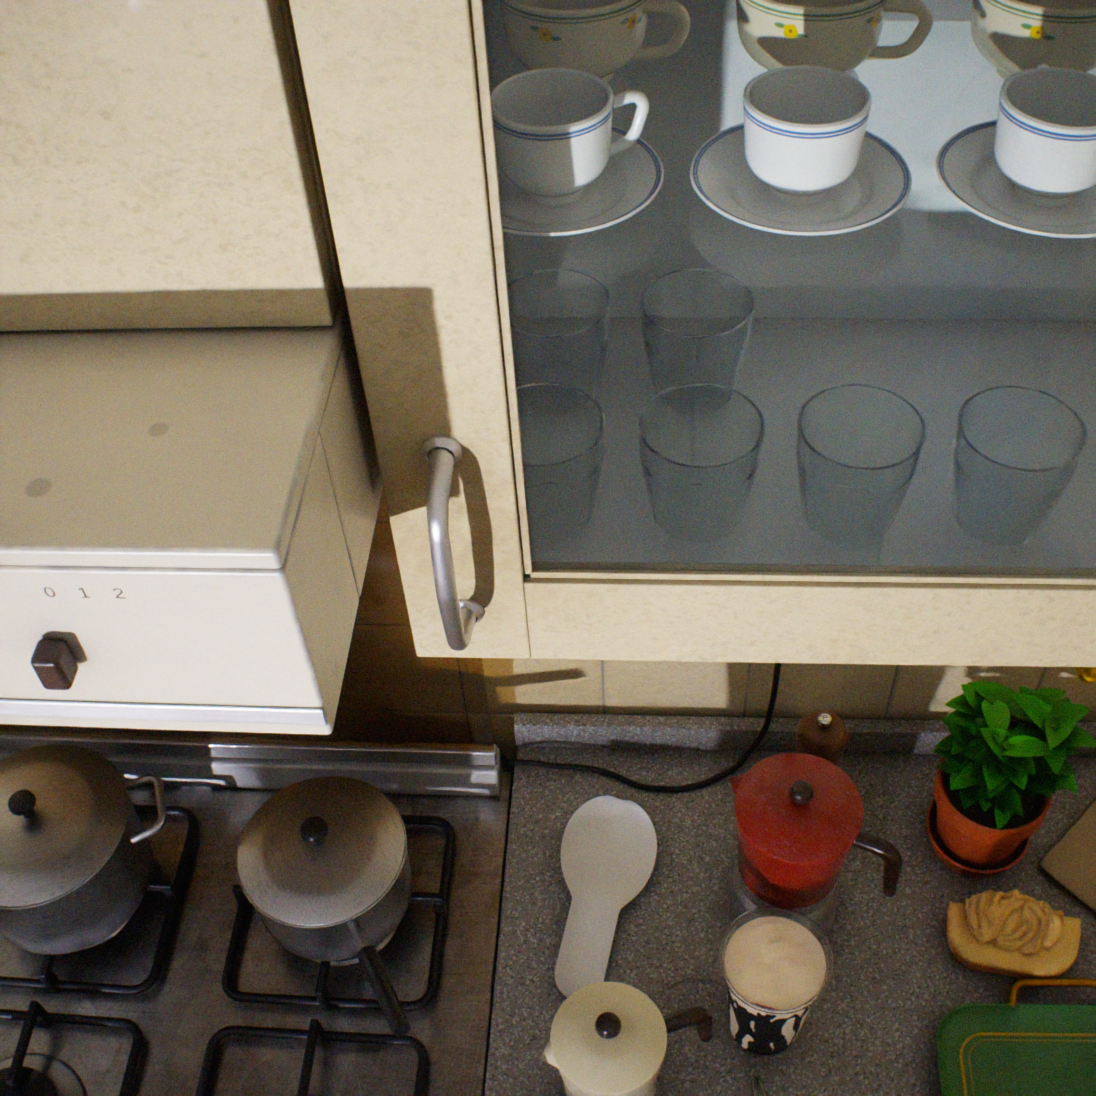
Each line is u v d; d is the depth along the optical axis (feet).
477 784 4.581
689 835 4.387
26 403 1.954
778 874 3.705
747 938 3.683
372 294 1.967
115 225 1.900
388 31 1.654
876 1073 3.805
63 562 1.761
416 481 2.257
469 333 2.011
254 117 1.756
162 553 1.735
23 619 1.861
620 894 4.227
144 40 1.679
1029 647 2.482
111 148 1.803
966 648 2.496
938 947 4.062
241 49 1.683
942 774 4.091
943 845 4.238
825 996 3.978
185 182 1.839
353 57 1.683
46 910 3.922
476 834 4.545
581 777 4.565
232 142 1.787
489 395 2.102
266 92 1.727
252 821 4.129
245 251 1.922
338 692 2.063
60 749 4.247
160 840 4.588
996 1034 3.846
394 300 1.973
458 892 4.397
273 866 3.984
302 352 1.997
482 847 4.509
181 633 1.860
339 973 4.218
